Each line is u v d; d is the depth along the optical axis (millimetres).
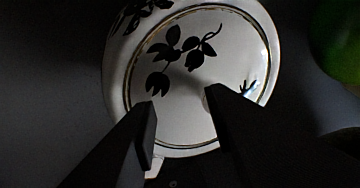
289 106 348
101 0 234
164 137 199
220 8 176
